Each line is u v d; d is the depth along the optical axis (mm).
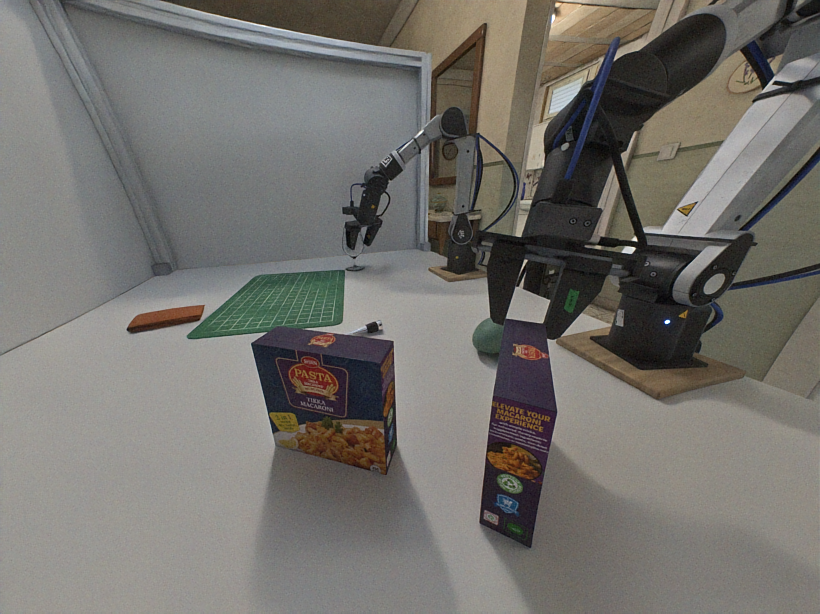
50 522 259
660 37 272
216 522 243
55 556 237
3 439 347
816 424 339
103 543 240
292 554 220
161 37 855
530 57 1636
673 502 254
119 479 286
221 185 1002
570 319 270
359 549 220
